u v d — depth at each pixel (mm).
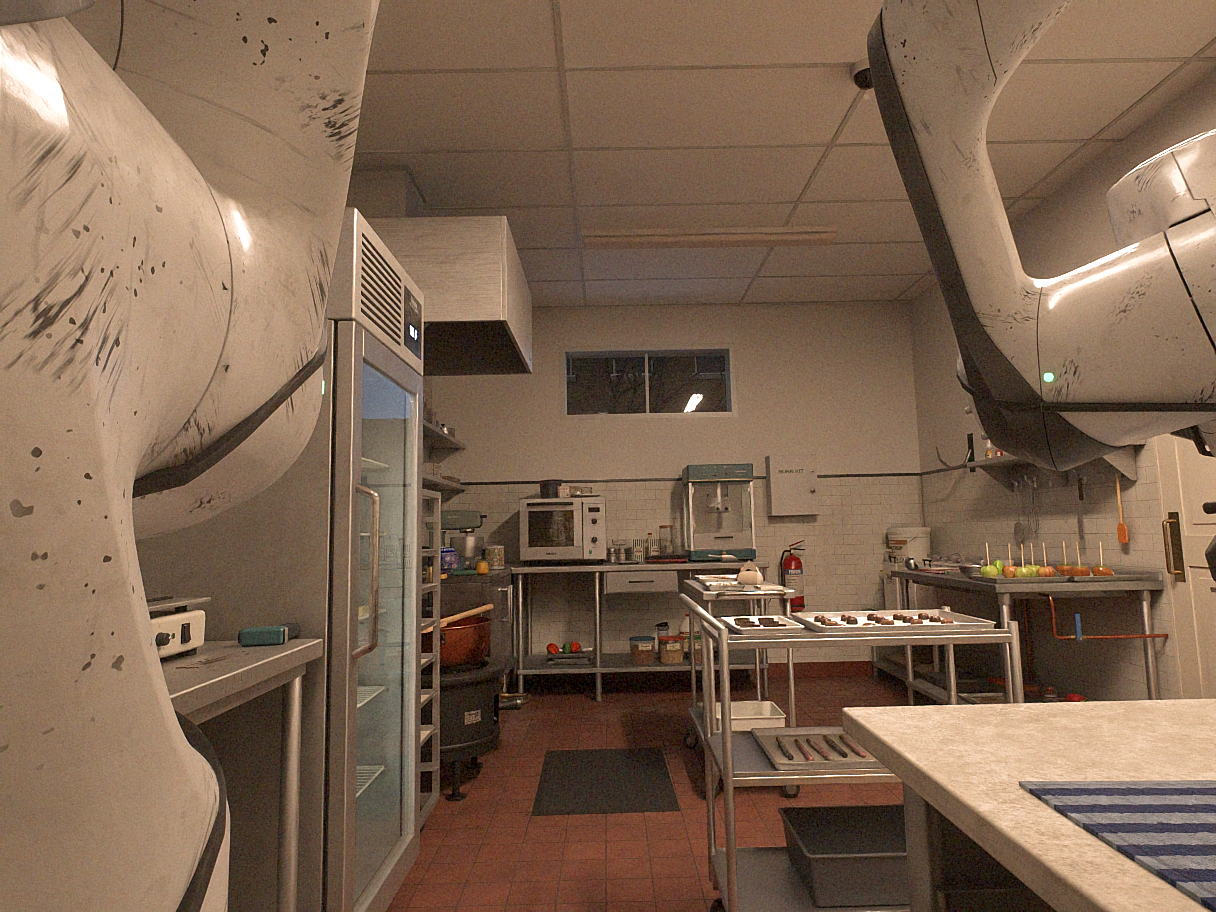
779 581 5745
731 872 1813
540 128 3300
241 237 179
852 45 2777
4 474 104
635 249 4744
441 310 3149
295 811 1623
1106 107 3231
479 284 3163
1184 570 3187
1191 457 3140
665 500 5808
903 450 5868
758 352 5948
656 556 5210
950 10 309
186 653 1496
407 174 3639
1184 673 3200
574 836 2796
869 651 5690
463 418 5869
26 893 116
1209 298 330
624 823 2909
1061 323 370
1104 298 360
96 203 116
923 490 5800
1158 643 3348
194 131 182
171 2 177
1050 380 373
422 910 2269
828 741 2088
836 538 5786
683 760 3687
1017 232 4414
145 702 131
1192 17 2663
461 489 5694
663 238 4421
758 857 2149
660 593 5727
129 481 133
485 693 3366
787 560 5624
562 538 5617
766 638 1882
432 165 3609
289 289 200
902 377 5934
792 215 4268
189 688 1172
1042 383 375
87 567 117
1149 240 365
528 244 4623
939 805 673
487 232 3190
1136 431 372
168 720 138
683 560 5174
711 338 5958
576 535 5172
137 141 133
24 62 103
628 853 2638
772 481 5682
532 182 3806
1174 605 3249
